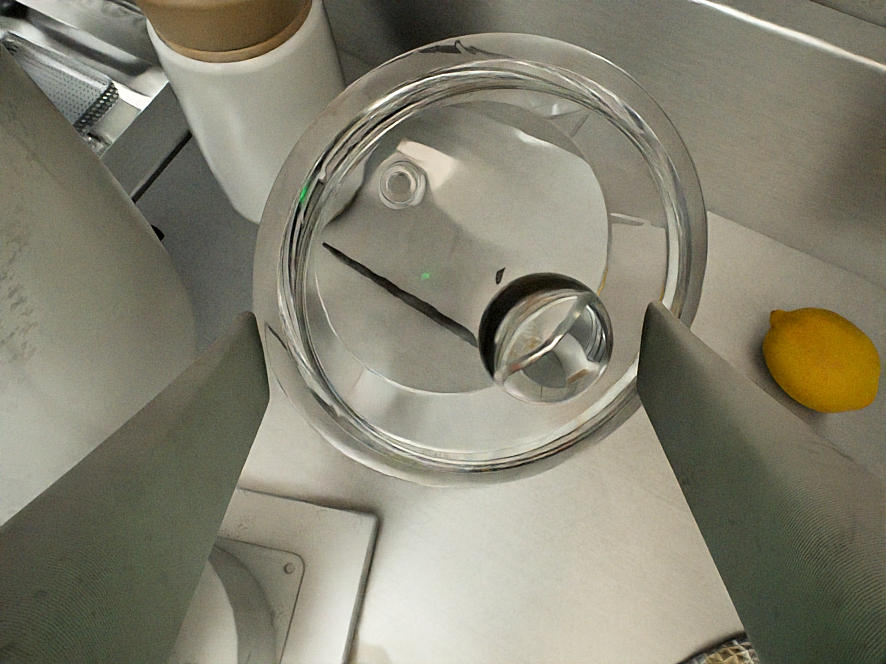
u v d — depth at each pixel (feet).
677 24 1.199
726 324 1.448
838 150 1.247
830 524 0.246
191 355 0.540
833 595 0.233
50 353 0.416
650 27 1.232
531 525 1.297
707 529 0.344
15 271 0.381
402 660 1.212
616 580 1.257
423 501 1.317
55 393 0.427
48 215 0.381
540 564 1.270
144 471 0.291
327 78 1.250
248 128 1.227
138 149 1.645
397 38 1.605
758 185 1.415
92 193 0.414
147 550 0.279
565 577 1.261
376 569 1.271
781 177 1.367
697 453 0.354
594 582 1.257
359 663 1.209
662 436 0.414
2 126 0.352
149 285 0.464
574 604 1.243
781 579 0.266
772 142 1.307
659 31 1.230
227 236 1.549
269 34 1.090
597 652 1.212
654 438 1.357
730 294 1.474
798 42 1.115
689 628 1.225
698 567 1.264
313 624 1.188
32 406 0.421
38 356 0.413
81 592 0.236
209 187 1.600
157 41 1.136
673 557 1.271
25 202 0.368
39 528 0.253
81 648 0.230
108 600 0.249
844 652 0.224
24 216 0.370
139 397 0.479
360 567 1.223
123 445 0.303
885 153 1.203
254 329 0.441
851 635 0.222
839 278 1.485
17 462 0.424
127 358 0.457
